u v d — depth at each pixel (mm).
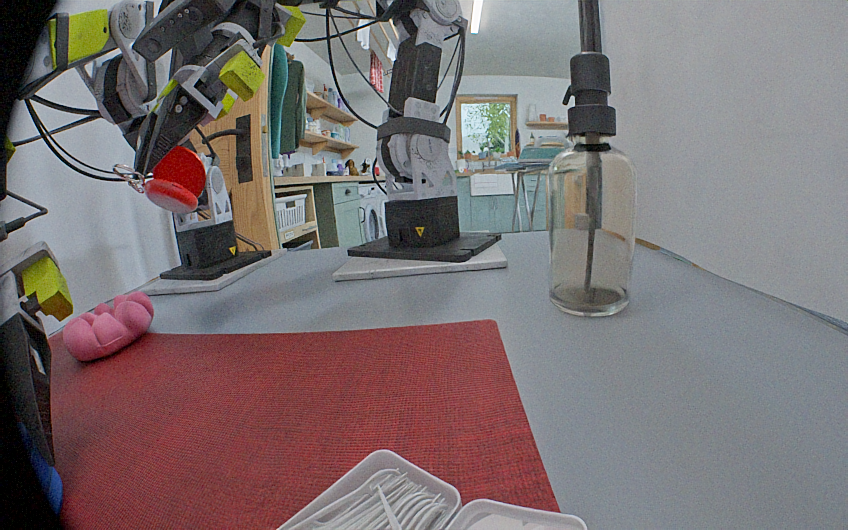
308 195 1531
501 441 105
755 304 211
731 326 182
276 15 179
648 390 132
